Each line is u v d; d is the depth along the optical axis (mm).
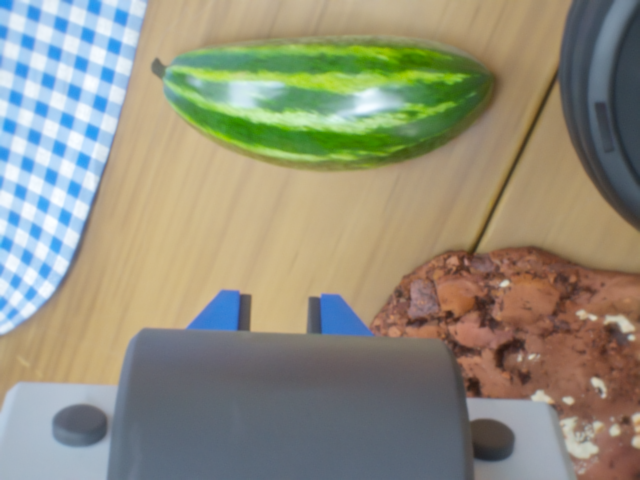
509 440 145
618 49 195
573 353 312
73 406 146
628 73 198
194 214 345
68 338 369
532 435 149
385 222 332
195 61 309
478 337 316
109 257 356
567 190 317
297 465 115
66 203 350
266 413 118
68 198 349
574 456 321
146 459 114
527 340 314
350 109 291
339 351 127
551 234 321
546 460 145
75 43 337
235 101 300
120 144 344
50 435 144
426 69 290
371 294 340
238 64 302
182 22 328
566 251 322
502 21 307
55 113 345
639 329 309
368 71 291
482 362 318
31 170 352
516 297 313
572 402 316
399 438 117
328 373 123
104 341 366
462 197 324
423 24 312
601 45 195
